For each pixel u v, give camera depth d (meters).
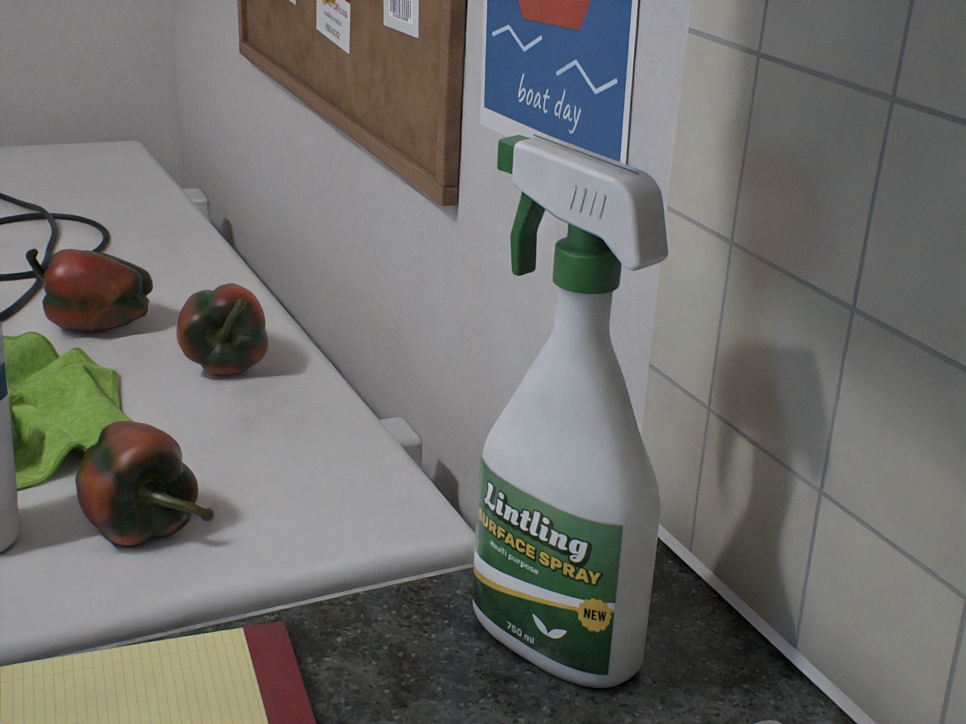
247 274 1.389
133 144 1.796
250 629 0.722
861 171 0.637
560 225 0.929
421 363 1.198
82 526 0.936
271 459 1.034
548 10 0.903
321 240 1.410
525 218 0.667
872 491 0.659
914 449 0.629
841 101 0.644
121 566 0.893
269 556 0.912
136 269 1.233
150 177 1.670
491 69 0.991
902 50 0.605
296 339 1.245
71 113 1.849
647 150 0.817
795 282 0.691
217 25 1.661
